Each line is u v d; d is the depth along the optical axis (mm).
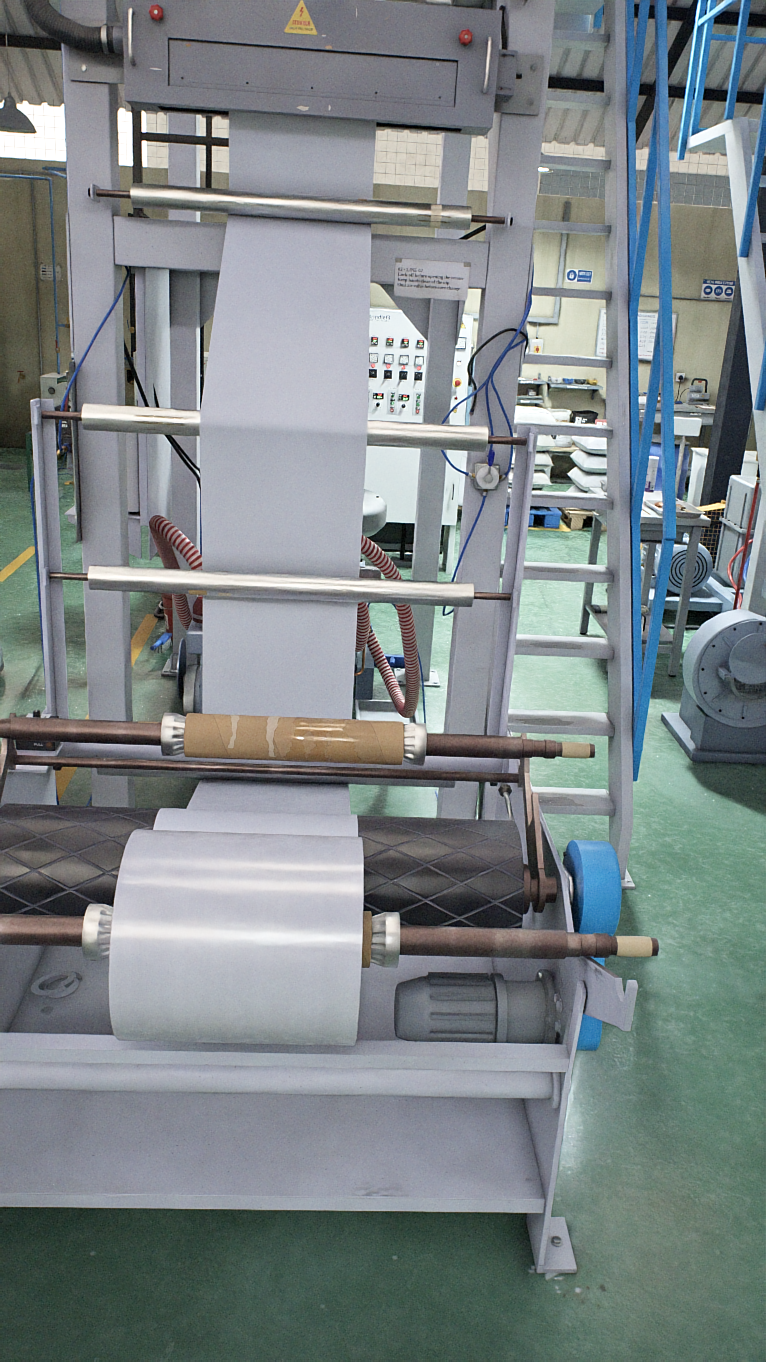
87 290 2995
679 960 3243
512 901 2008
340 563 2635
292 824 2056
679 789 4395
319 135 2820
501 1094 2042
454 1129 2277
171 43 2652
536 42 2831
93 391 3090
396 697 4470
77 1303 2045
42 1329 1991
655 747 4799
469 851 2035
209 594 2608
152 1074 1999
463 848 2038
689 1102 2665
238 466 2505
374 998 2681
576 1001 1846
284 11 2635
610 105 4141
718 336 11506
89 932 1749
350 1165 2166
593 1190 2382
